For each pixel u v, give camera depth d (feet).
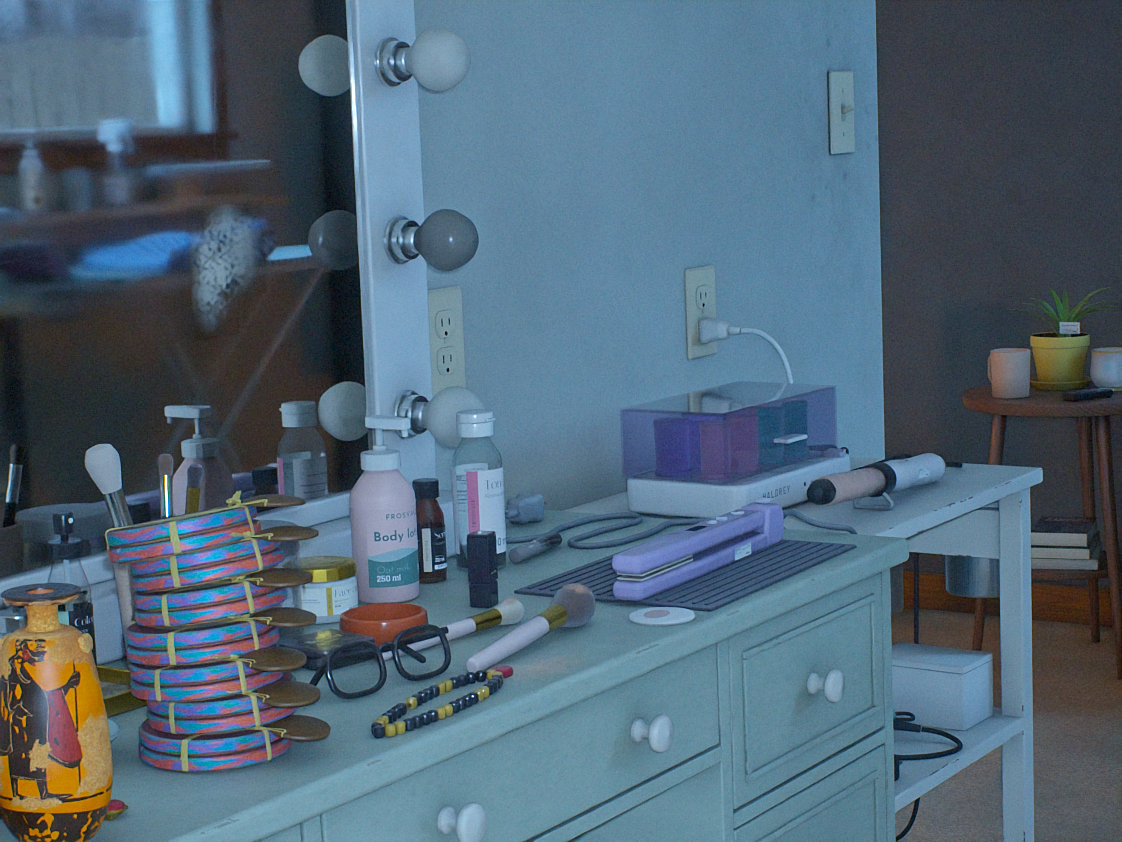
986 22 16.445
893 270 17.124
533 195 8.257
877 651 7.198
